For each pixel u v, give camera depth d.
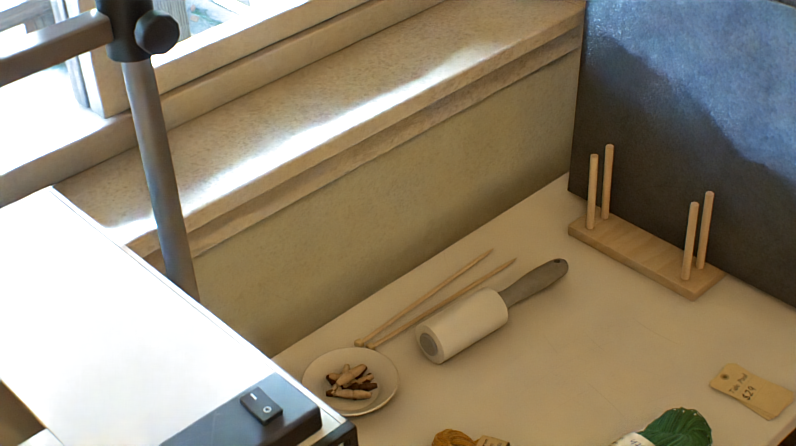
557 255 1.499
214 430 0.731
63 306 0.870
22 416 1.082
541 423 1.266
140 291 0.880
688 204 1.433
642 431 1.192
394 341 1.383
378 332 1.391
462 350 1.365
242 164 1.238
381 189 1.438
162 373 0.806
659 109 1.409
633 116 1.444
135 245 1.140
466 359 1.352
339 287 1.461
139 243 1.142
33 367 0.817
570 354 1.351
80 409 0.782
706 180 1.397
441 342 1.317
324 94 1.348
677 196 1.441
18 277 0.900
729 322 1.381
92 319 0.856
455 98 1.444
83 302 0.872
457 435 1.214
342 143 1.285
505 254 1.506
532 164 1.647
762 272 1.387
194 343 0.830
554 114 1.632
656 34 1.368
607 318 1.398
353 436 0.759
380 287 1.521
